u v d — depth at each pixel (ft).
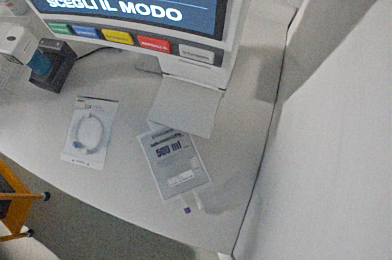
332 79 0.748
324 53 0.874
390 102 0.381
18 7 1.906
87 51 1.815
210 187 1.516
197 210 1.481
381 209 0.326
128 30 0.912
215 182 1.523
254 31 1.808
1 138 1.651
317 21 1.035
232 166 1.545
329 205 0.541
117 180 1.543
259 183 1.420
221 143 1.586
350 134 0.543
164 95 1.300
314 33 1.061
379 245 0.288
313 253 0.516
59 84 1.679
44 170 1.571
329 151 0.647
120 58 1.779
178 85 1.312
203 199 1.498
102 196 1.517
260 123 1.611
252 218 1.282
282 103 1.450
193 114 1.267
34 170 1.572
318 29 1.003
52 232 4.178
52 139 1.631
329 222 0.507
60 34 1.121
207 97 1.289
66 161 1.585
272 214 0.980
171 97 1.295
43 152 1.607
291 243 0.676
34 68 1.458
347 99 0.604
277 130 1.392
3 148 1.626
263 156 1.556
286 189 0.924
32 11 2.030
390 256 0.244
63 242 4.125
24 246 4.069
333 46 0.782
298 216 0.712
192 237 1.436
